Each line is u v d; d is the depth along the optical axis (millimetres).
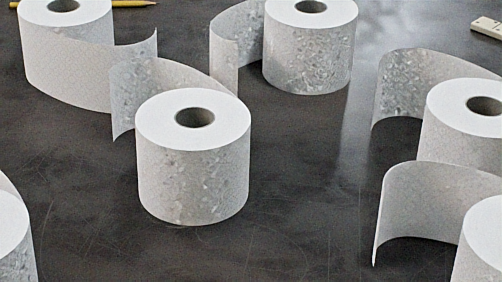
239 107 664
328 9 805
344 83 823
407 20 941
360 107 795
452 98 677
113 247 634
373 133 760
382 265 620
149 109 661
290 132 760
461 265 549
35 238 642
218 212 653
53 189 691
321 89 810
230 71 770
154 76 739
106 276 609
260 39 855
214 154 622
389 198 617
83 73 768
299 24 780
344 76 818
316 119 778
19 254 537
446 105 668
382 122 774
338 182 701
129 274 611
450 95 680
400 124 772
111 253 629
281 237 644
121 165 718
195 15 948
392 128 766
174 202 645
